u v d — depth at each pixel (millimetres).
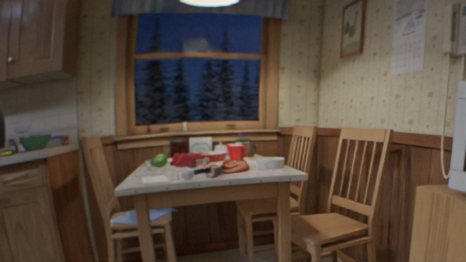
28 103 1391
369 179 1715
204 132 2122
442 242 859
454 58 1267
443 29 1282
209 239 2440
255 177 1253
